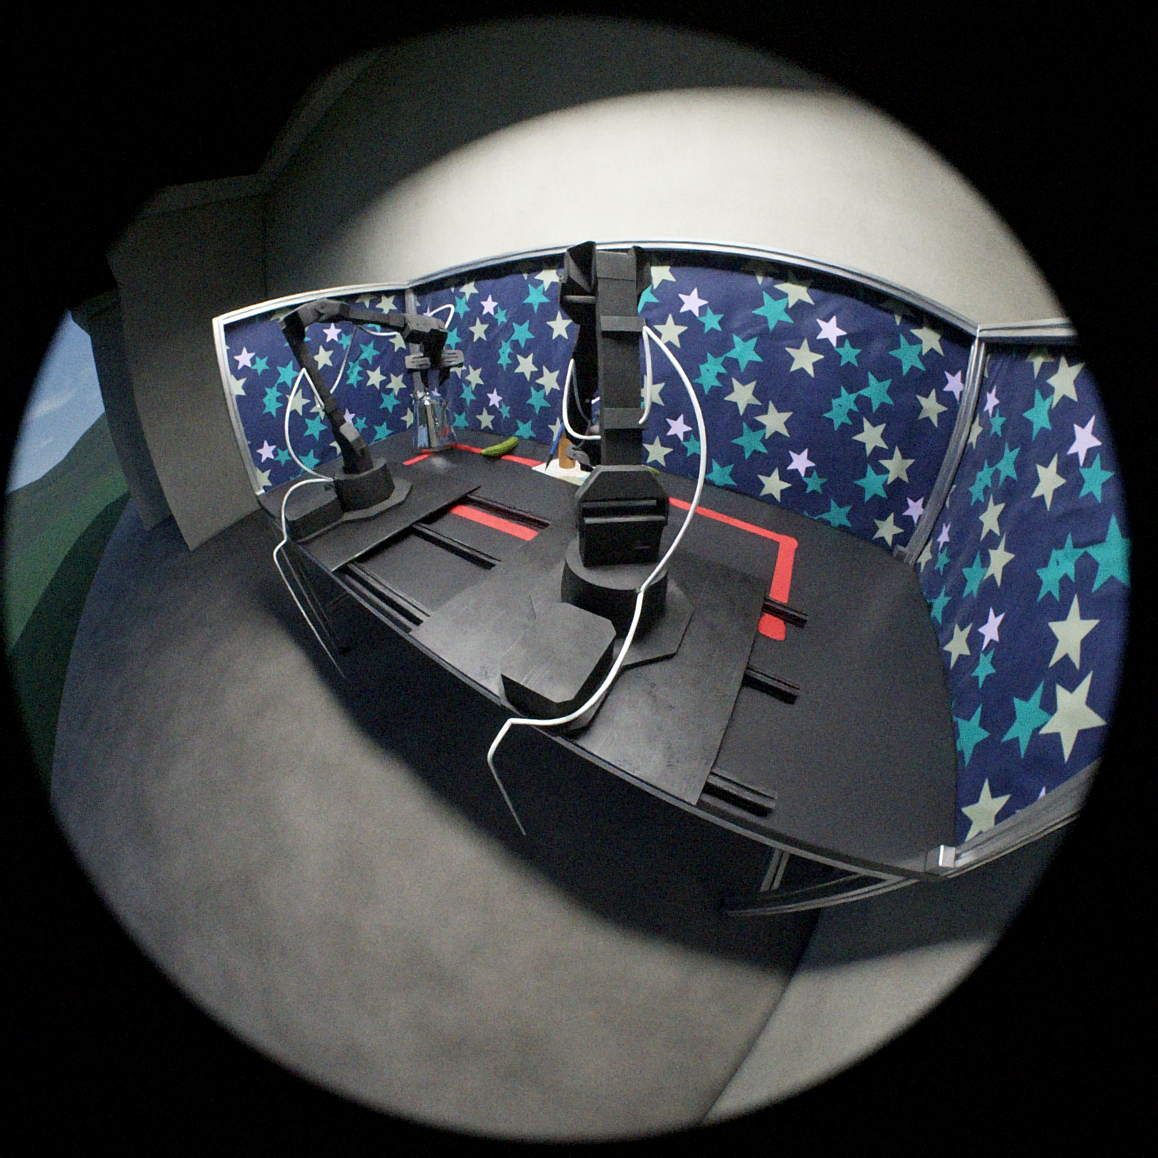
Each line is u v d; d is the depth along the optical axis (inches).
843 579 21.99
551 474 34.33
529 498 30.35
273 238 48.18
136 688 36.46
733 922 23.29
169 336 41.97
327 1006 11.70
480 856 30.61
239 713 39.90
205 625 53.61
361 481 25.19
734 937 21.81
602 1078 9.19
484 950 22.12
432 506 27.21
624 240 22.84
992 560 11.57
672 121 12.94
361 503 26.15
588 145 18.23
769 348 23.64
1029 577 7.55
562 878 29.08
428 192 28.51
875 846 8.22
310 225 40.38
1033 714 5.12
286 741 38.21
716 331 25.24
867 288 15.19
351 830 30.69
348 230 37.93
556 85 12.26
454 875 28.58
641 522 14.63
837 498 26.85
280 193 36.19
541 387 38.50
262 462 33.10
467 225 30.47
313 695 44.93
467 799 35.82
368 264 41.19
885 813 9.22
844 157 7.91
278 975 12.41
